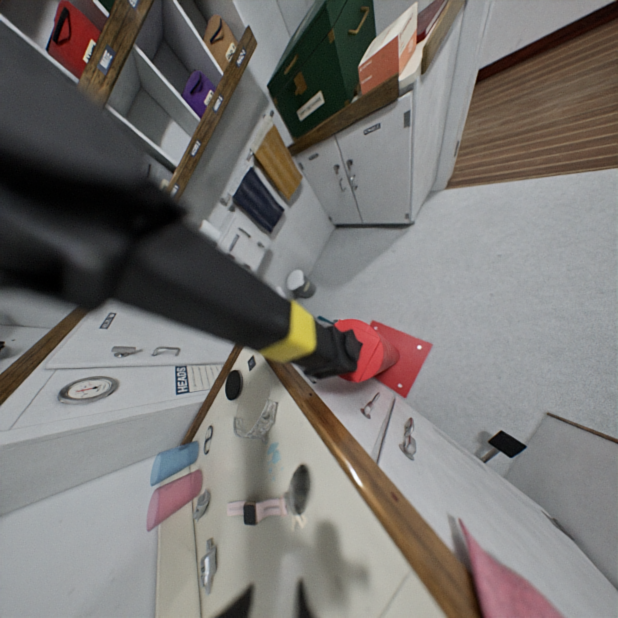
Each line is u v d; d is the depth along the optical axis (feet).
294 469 0.874
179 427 1.561
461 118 2.436
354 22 1.809
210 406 1.637
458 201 3.158
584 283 1.966
